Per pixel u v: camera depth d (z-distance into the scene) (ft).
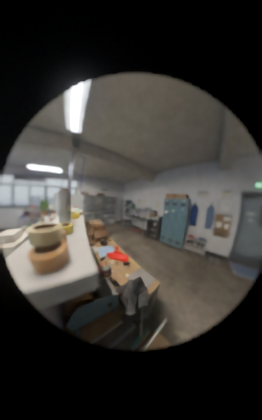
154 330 1.386
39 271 0.305
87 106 2.132
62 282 0.330
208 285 2.860
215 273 3.542
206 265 4.517
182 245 7.375
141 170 9.535
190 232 7.614
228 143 2.283
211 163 5.485
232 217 4.464
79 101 1.382
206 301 2.048
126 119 3.197
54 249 0.557
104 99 1.950
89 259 0.623
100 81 1.166
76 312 0.545
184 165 7.748
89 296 0.840
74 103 1.373
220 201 5.130
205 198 6.361
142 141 5.092
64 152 4.248
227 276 2.973
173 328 1.362
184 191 8.104
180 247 7.170
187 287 3.096
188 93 1.381
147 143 5.275
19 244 0.618
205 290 2.624
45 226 0.601
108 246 3.473
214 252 5.470
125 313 0.879
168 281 3.712
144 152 6.550
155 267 5.018
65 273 0.402
